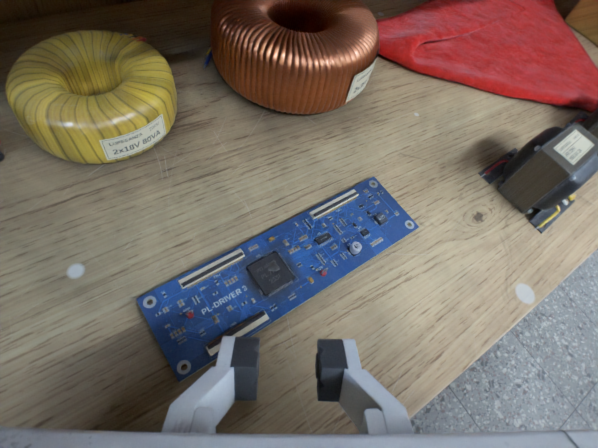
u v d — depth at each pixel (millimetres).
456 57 356
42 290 179
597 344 1140
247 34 231
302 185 243
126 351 172
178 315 182
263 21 239
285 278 201
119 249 197
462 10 406
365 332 198
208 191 227
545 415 990
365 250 222
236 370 126
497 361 1049
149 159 231
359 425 125
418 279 222
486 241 247
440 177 271
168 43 294
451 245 240
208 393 113
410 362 194
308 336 191
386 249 229
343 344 139
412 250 232
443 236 242
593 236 269
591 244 264
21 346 164
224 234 214
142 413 160
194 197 223
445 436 97
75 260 189
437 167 276
